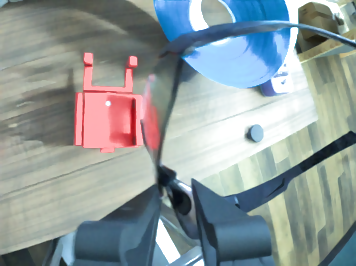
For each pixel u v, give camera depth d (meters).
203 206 0.101
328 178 1.677
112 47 0.359
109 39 0.359
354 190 1.863
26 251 0.846
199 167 0.389
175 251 0.975
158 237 0.945
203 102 0.409
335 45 1.129
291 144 1.526
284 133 0.479
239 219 0.076
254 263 0.063
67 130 0.318
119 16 0.370
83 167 0.320
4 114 0.284
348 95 2.000
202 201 0.106
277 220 1.398
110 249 0.069
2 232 0.259
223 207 0.098
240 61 0.309
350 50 1.819
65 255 0.790
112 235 0.072
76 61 0.334
